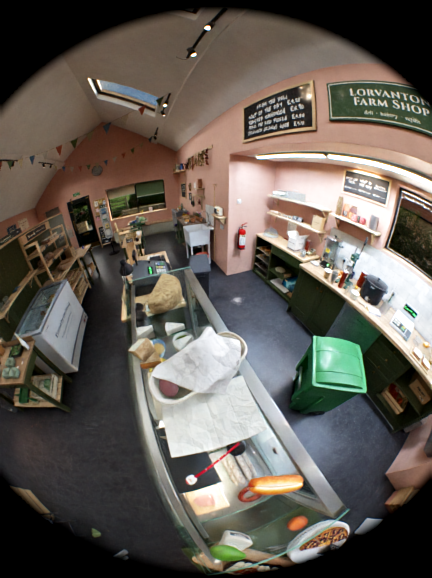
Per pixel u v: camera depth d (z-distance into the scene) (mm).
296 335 2212
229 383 513
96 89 1099
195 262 2363
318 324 2011
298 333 2239
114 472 761
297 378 1598
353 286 1580
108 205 4983
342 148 796
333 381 886
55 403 985
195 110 1863
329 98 481
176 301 804
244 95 1146
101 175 4176
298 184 2190
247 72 700
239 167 2277
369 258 1508
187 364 477
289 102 804
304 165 1915
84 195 4277
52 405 996
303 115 794
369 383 1243
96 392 1464
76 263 3334
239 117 1499
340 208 1597
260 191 2674
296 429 1203
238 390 492
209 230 3413
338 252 1779
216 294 3001
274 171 2509
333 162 1386
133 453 992
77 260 2725
